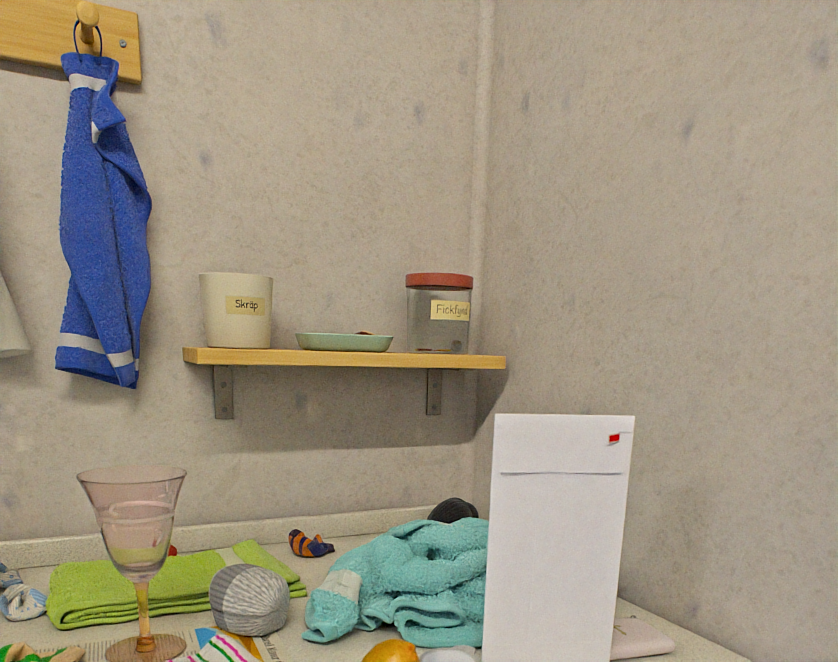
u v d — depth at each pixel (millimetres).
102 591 712
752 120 618
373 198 955
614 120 770
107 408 863
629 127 750
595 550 593
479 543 734
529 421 555
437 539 726
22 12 727
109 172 763
